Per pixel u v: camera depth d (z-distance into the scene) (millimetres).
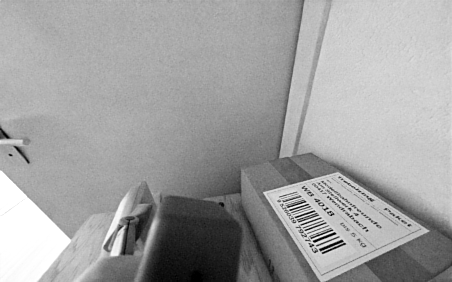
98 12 276
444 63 150
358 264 123
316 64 318
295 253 133
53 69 302
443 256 126
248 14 320
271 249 179
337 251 132
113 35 295
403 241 137
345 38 251
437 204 165
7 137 342
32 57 288
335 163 298
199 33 320
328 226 154
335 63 275
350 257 128
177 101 377
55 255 940
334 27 270
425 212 175
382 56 202
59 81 313
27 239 1046
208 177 516
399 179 197
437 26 152
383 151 212
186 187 518
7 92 306
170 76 348
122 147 407
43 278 205
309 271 121
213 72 361
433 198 167
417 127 175
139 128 391
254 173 241
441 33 150
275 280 181
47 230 1102
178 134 420
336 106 282
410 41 173
